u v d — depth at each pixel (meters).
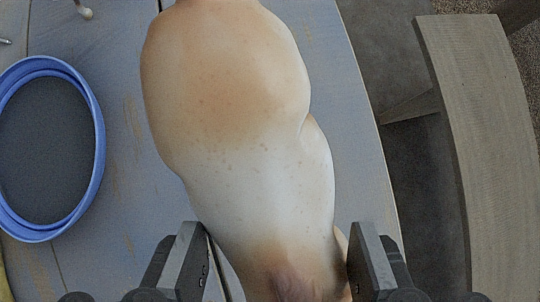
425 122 1.059
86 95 0.300
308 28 0.319
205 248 0.121
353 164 0.311
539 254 0.595
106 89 0.313
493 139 0.612
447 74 0.620
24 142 0.303
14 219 0.292
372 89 1.064
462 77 0.620
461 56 0.624
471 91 0.619
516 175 0.608
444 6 1.093
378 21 1.080
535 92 1.078
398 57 1.072
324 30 0.319
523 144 0.612
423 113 0.979
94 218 0.305
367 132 0.313
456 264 1.028
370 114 0.314
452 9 1.093
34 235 0.285
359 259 0.104
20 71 0.296
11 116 0.307
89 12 0.307
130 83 0.313
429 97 0.701
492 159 0.609
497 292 0.590
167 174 0.308
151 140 0.310
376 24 1.079
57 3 0.320
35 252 0.303
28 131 0.304
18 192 0.301
